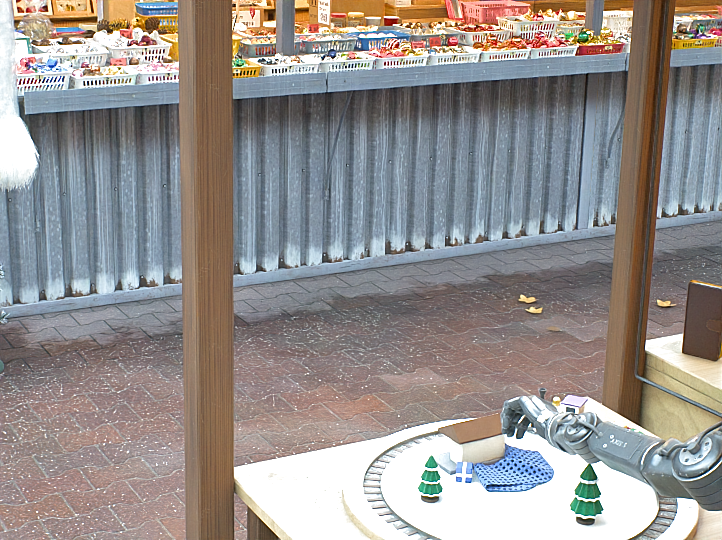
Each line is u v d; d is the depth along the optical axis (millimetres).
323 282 6151
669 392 2864
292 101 5947
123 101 5307
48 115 5236
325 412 4797
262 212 6037
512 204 6637
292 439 4579
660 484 2054
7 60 4377
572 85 6622
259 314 5734
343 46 6080
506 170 6588
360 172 6198
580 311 5861
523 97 6499
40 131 5478
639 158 2805
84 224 5661
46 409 4765
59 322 5589
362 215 6265
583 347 5455
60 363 5169
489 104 6423
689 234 7017
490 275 6307
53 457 4409
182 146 2383
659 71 2766
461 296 6011
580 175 6790
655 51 2748
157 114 5679
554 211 6763
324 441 4570
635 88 2787
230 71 2328
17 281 5611
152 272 5860
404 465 2598
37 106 5155
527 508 2445
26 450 4455
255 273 6088
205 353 2450
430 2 6973
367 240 6333
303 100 5990
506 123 6495
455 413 4812
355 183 6202
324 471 2606
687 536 2361
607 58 6318
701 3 7755
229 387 2491
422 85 6226
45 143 5331
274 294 5980
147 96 5346
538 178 6665
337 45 6064
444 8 6997
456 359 5298
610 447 2167
